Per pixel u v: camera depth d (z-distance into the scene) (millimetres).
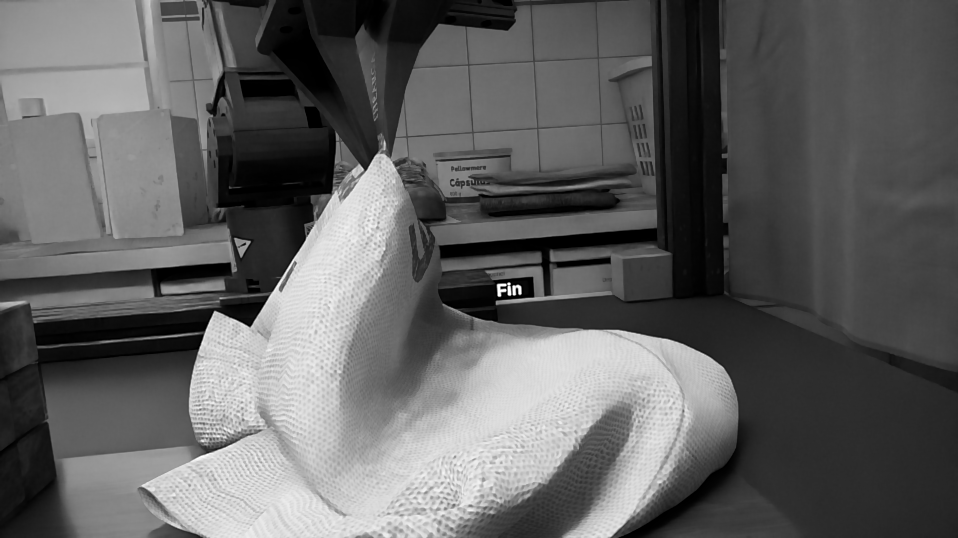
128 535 272
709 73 590
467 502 215
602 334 331
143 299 590
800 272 541
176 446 359
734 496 271
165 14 1682
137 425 393
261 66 533
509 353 371
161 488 280
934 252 394
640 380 271
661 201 627
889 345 430
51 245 1303
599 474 261
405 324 347
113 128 1322
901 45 404
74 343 539
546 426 244
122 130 1318
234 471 299
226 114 517
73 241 1356
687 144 596
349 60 334
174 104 1710
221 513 274
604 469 262
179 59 1699
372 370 297
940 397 356
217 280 1210
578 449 240
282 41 357
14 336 303
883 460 294
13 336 302
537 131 1816
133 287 1192
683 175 599
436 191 1303
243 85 525
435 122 1784
